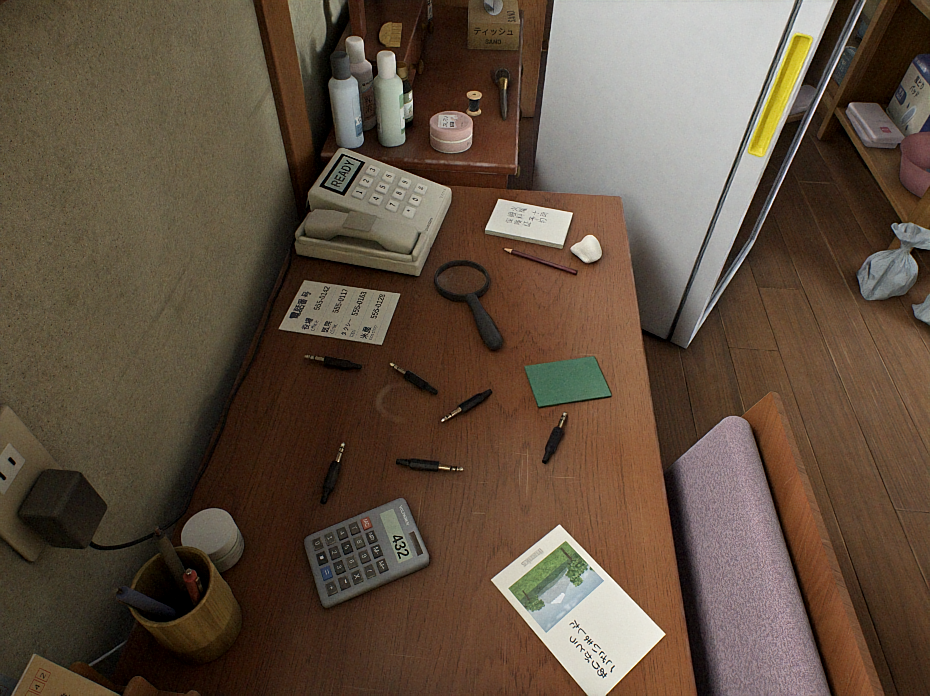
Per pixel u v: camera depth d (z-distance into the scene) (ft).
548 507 2.577
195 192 2.683
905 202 5.653
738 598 2.339
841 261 5.712
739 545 2.405
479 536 2.488
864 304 5.344
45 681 1.542
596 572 2.397
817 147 7.001
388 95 3.910
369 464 2.694
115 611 2.316
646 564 2.427
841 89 6.714
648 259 4.590
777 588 2.199
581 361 3.085
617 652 2.210
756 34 3.333
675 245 4.388
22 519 1.769
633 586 2.369
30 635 1.882
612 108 4.046
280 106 3.541
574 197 4.022
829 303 5.344
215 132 2.831
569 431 2.827
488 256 3.621
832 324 5.179
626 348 3.168
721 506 2.561
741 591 2.333
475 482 2.647
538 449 2.761
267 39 3.275
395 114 4.012
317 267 3.528
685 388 4.703
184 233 2.614
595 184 4.465
